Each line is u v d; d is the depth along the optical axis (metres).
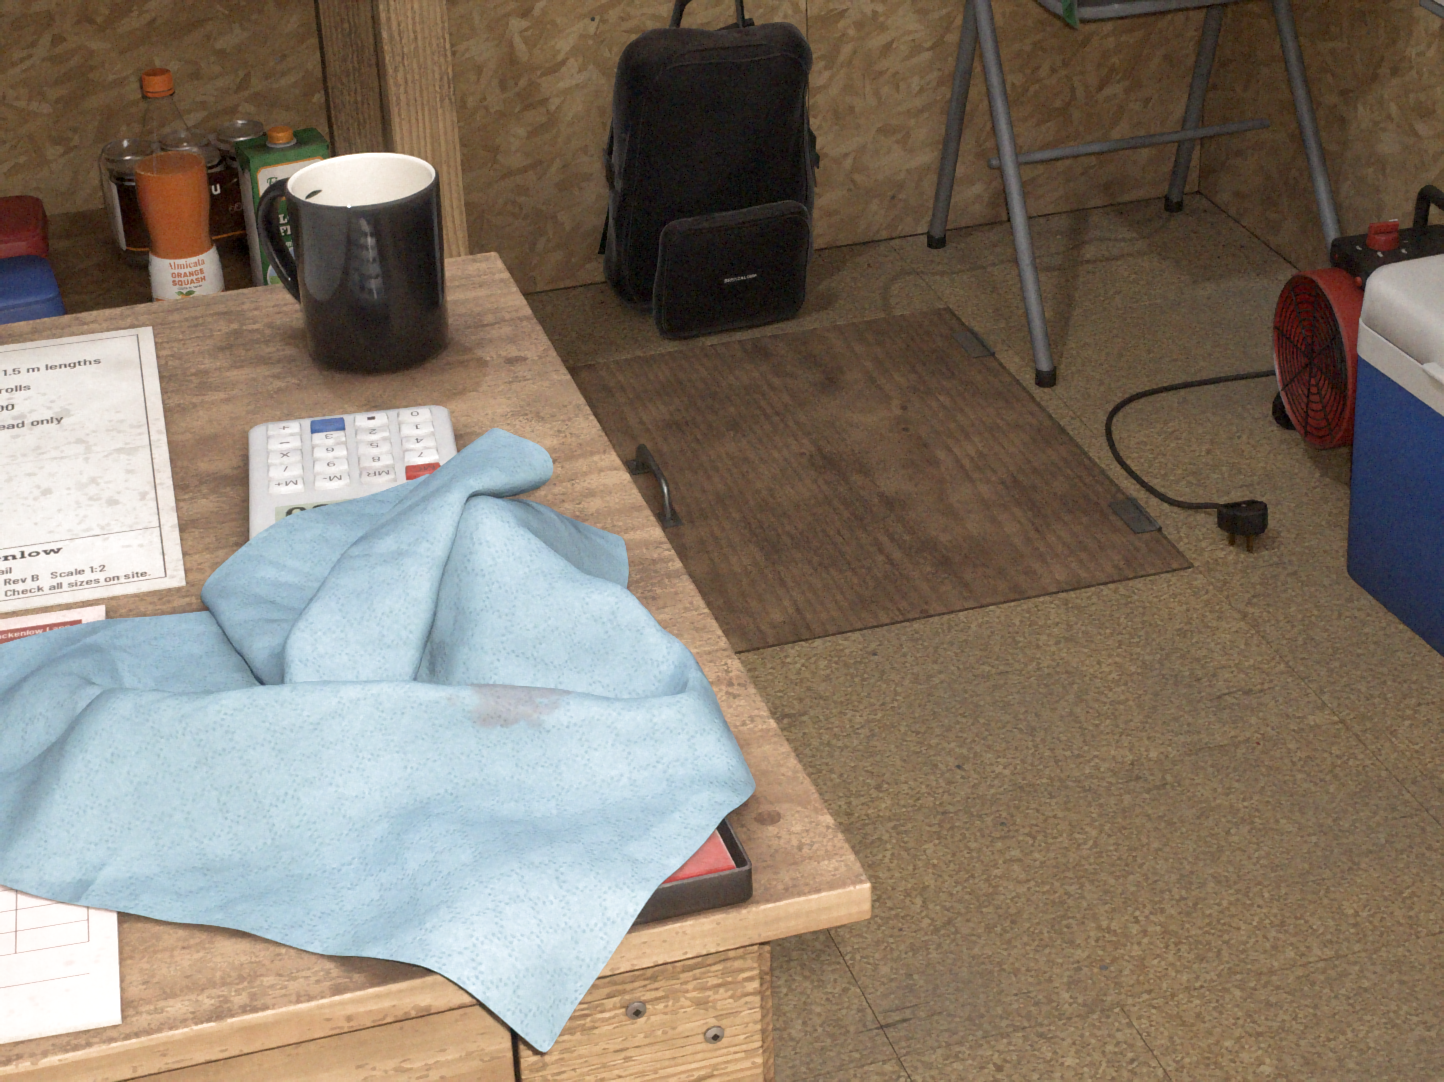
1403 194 3.154
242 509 1.257
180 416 1.348
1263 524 2.780
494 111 3.343
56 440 1.327
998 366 3.225
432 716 1.011
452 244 2.790
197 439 1.324
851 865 0.988
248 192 2.819
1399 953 2.199
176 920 0.971
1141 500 2.911
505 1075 0.989
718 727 1.025
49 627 1.160
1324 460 2.978
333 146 3.220
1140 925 2.245
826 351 3.282
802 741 2.513
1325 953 2.203
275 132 2.808
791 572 2.798
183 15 3.173
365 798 1.009
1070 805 2.404
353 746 1.010
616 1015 0.992
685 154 3.220
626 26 3.342
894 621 2.702
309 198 1.391
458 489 1.082
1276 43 3.399
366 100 3.191
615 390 3.206
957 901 2.284
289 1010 0.928
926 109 3.517
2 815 1.018
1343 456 2.984
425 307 1.377
